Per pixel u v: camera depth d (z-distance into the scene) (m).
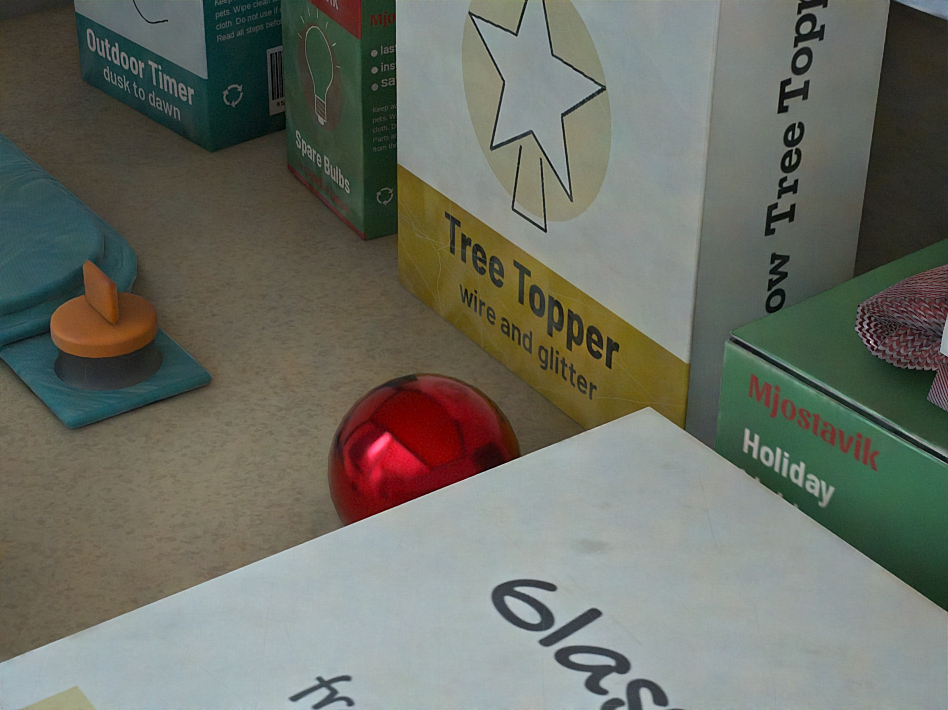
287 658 0.448
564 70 0.640
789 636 0.458
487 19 0.672
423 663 0.447
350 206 0.827
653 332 0.638
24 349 0.729
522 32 0.655
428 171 0.741
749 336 0.547
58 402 0.696
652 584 0.475
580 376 0.686
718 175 0.594
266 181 0.876
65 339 0.697
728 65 0.574
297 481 0.664
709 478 0.516
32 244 0.773
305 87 0.841
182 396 0.712
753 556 0.486
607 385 0.673
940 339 0.510
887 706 0.436
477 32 0.681
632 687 0.441
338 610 0.464
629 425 0.539
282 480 0.664
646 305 0.637
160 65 0.909
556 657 0.450
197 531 0.638
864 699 0.438
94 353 0.695
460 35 0.691
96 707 0.433
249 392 0.715
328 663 0.447
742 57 0.576
